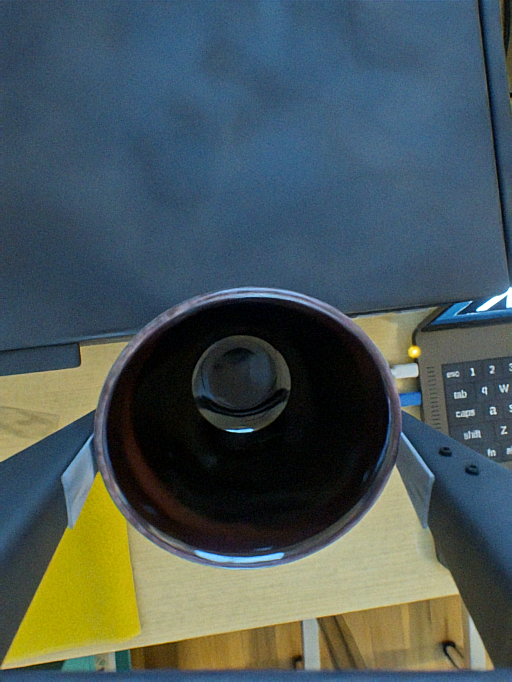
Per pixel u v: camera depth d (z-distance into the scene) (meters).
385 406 0.139
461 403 0.419
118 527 0.394
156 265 0.220
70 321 0.216
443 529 0.110
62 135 0.217
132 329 0.219
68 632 0.391
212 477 0.174
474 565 0.095
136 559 0.404
